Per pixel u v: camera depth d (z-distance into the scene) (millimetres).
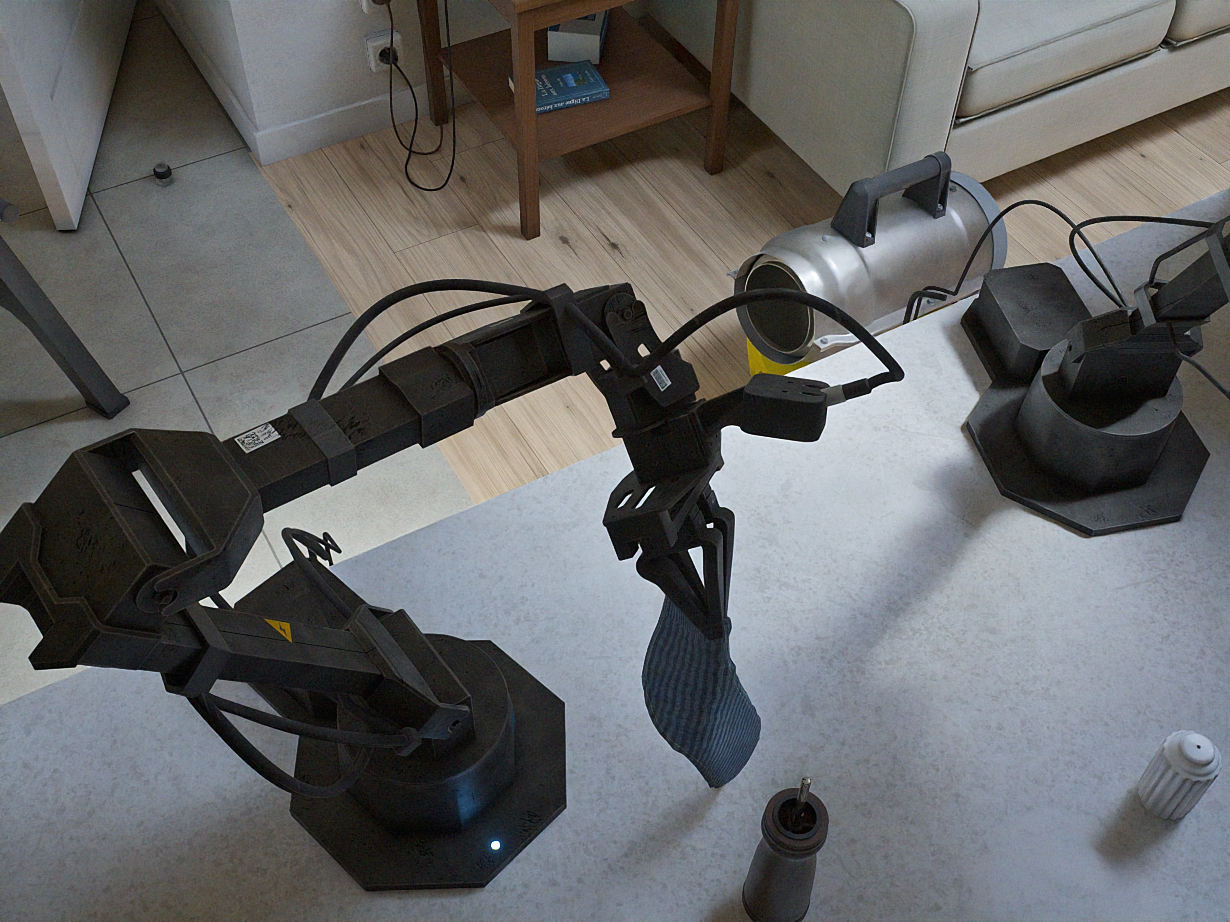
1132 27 2664
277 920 955
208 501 674
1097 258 1186
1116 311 1111
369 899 966
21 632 2165
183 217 2830
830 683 1090
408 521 2326
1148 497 1210
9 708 1059
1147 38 2714
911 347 1340
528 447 2441
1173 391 1194
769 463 1238
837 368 1319
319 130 2956
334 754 1029
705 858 992
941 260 2357
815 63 2610
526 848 994
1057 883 985
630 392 788
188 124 3036
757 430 786
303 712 1052
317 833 988
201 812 1006
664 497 852
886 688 1088
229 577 671
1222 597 1153
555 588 1144
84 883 969
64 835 992
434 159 2974
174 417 2469
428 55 2911
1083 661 1108
